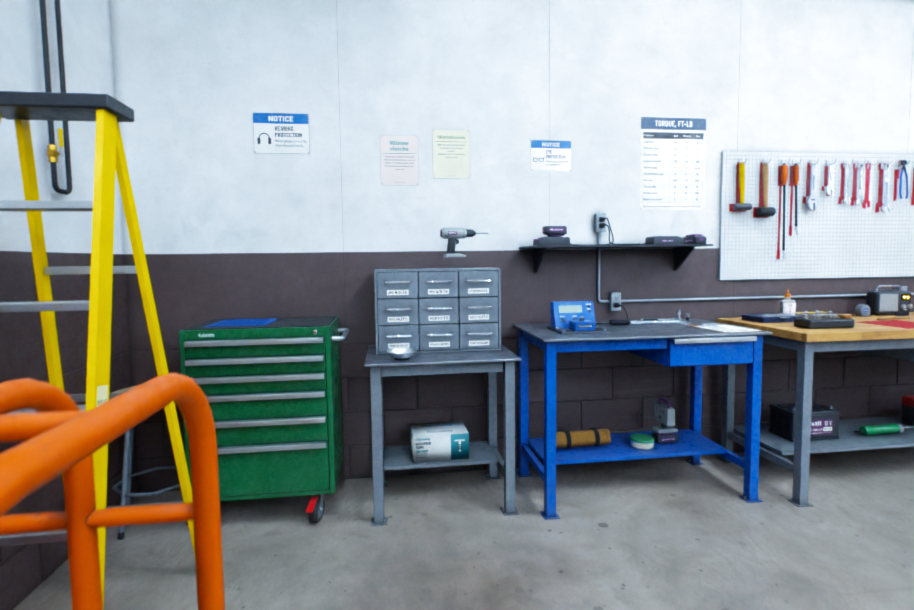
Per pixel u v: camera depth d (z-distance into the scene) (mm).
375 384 2439
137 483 2841
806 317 2697
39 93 1512
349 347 2955
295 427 2438
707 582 2010
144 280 1785
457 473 3071
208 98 2765
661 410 2958
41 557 2058
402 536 2375
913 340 2651
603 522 2478
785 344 2701
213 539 984
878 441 2934
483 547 2275
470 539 2342
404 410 3023
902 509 2567
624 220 3123
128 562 2196
